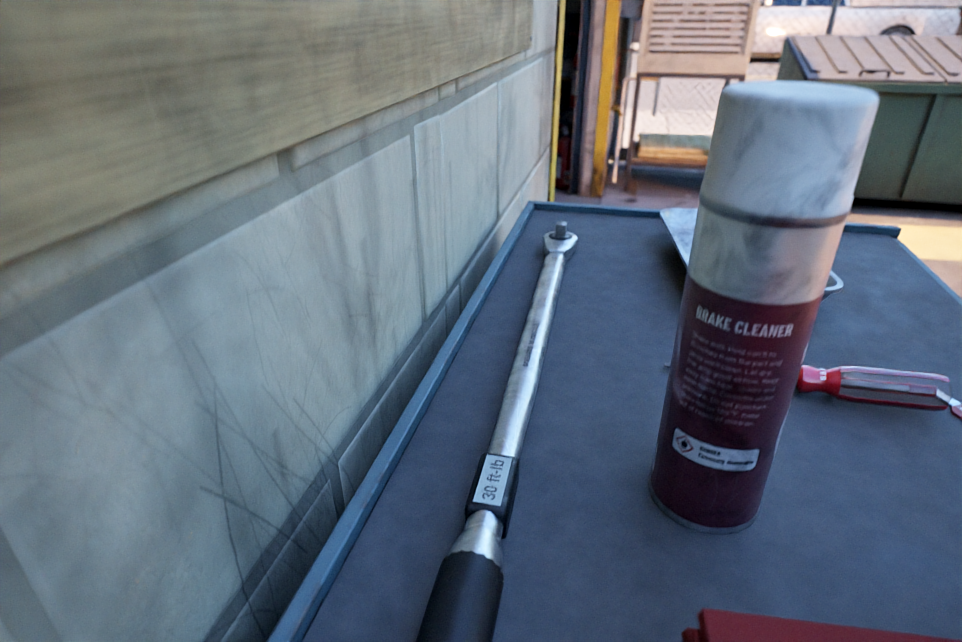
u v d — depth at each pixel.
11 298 0.184
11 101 0.161
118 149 0.197
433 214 0.584
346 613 0.301
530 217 0.851
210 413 0.286
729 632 0.226
